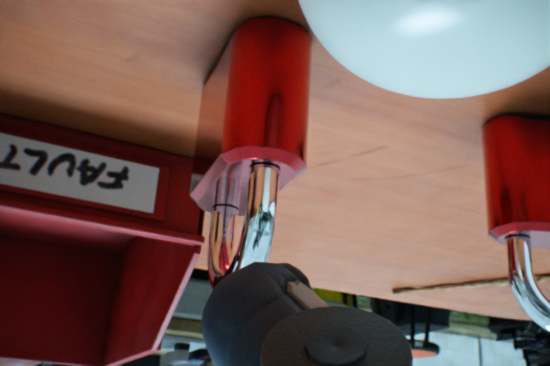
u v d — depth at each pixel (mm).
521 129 234
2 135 253
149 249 357
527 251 226
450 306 568
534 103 231
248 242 174
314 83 226
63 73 227
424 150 272
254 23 190
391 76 120
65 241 417
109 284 430
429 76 118
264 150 175
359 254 426
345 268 462
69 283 419
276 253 434
